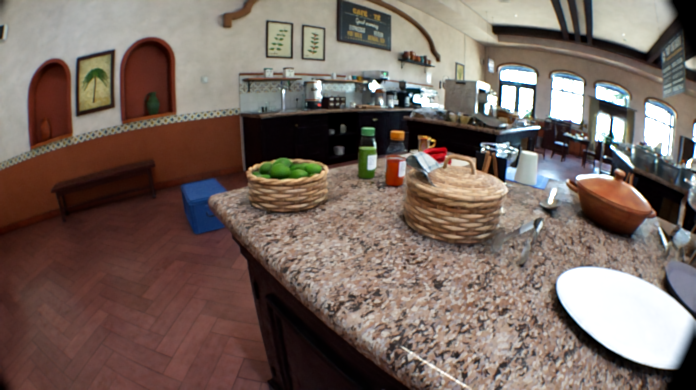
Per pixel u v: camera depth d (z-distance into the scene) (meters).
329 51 4.751
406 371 0.250
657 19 1.422
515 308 0.305
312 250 0.467
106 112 2.702
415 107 6.558
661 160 1.202
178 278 1.731
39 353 0.656
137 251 1.989
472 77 8.702
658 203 1.262
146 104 3.233
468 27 6.915
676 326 0.112
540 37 6.285
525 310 0.297
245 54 3.797
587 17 3.274
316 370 0.592
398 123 5.501
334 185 0.790
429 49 6.670
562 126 7.167
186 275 1.776
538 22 5.544
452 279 0.382
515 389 0.188
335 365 0.484
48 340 0.795
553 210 0.613
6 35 0.976
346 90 5.244
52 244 1.802
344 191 0.744
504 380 0.203
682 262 0.228
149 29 2.732
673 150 3.497
